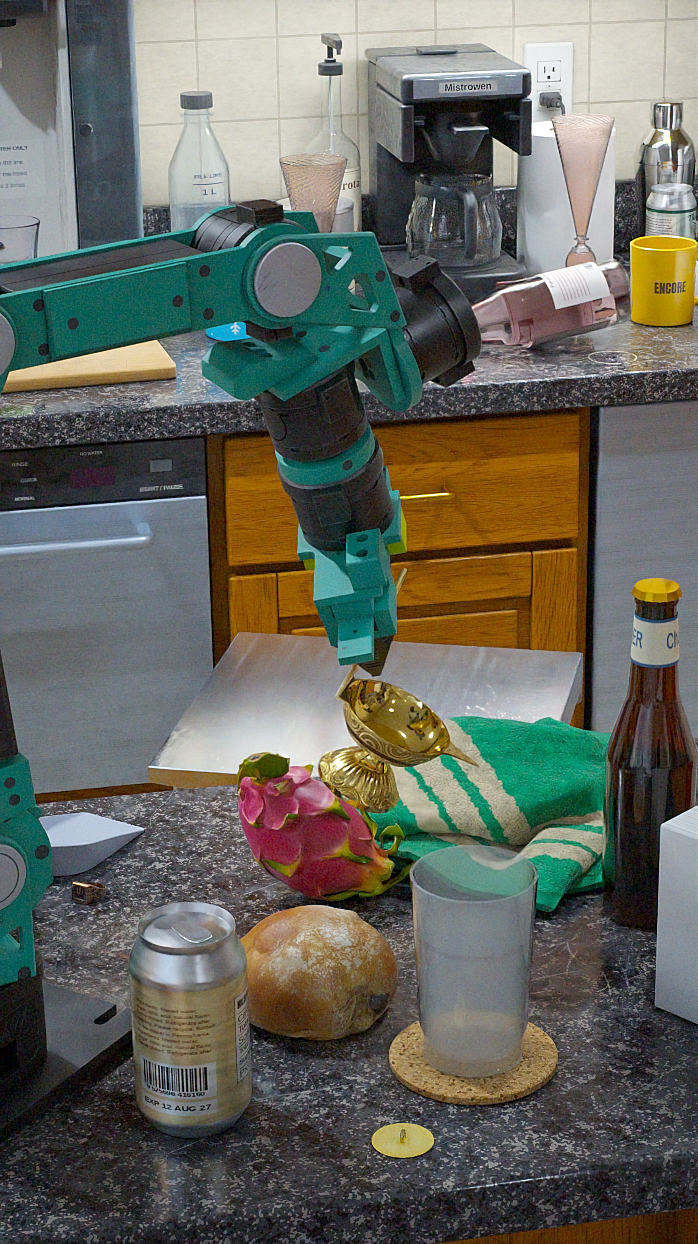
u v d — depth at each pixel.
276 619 2.941
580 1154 1.384
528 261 3.283
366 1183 1.360
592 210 3.240
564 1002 1.541
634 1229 1.662
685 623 3.057
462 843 1.715
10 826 1.391
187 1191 1.356
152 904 1.672
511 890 1.652
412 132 3.113
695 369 2.915
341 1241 1.354
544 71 3.388
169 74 3.288
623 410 2.941
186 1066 1.379
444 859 1.693
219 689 2.546
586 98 3.415
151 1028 1.378
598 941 1.614
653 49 3.410
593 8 3.373
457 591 2.975
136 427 2.800
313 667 2.598
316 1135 1.406
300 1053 1.489
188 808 1.811
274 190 3.371
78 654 2.902
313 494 1.444
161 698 2.942
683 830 1.480
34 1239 1.317
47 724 2.925
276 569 2.940
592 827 1.714
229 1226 1.336
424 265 1.448
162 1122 1.397
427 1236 1.364
